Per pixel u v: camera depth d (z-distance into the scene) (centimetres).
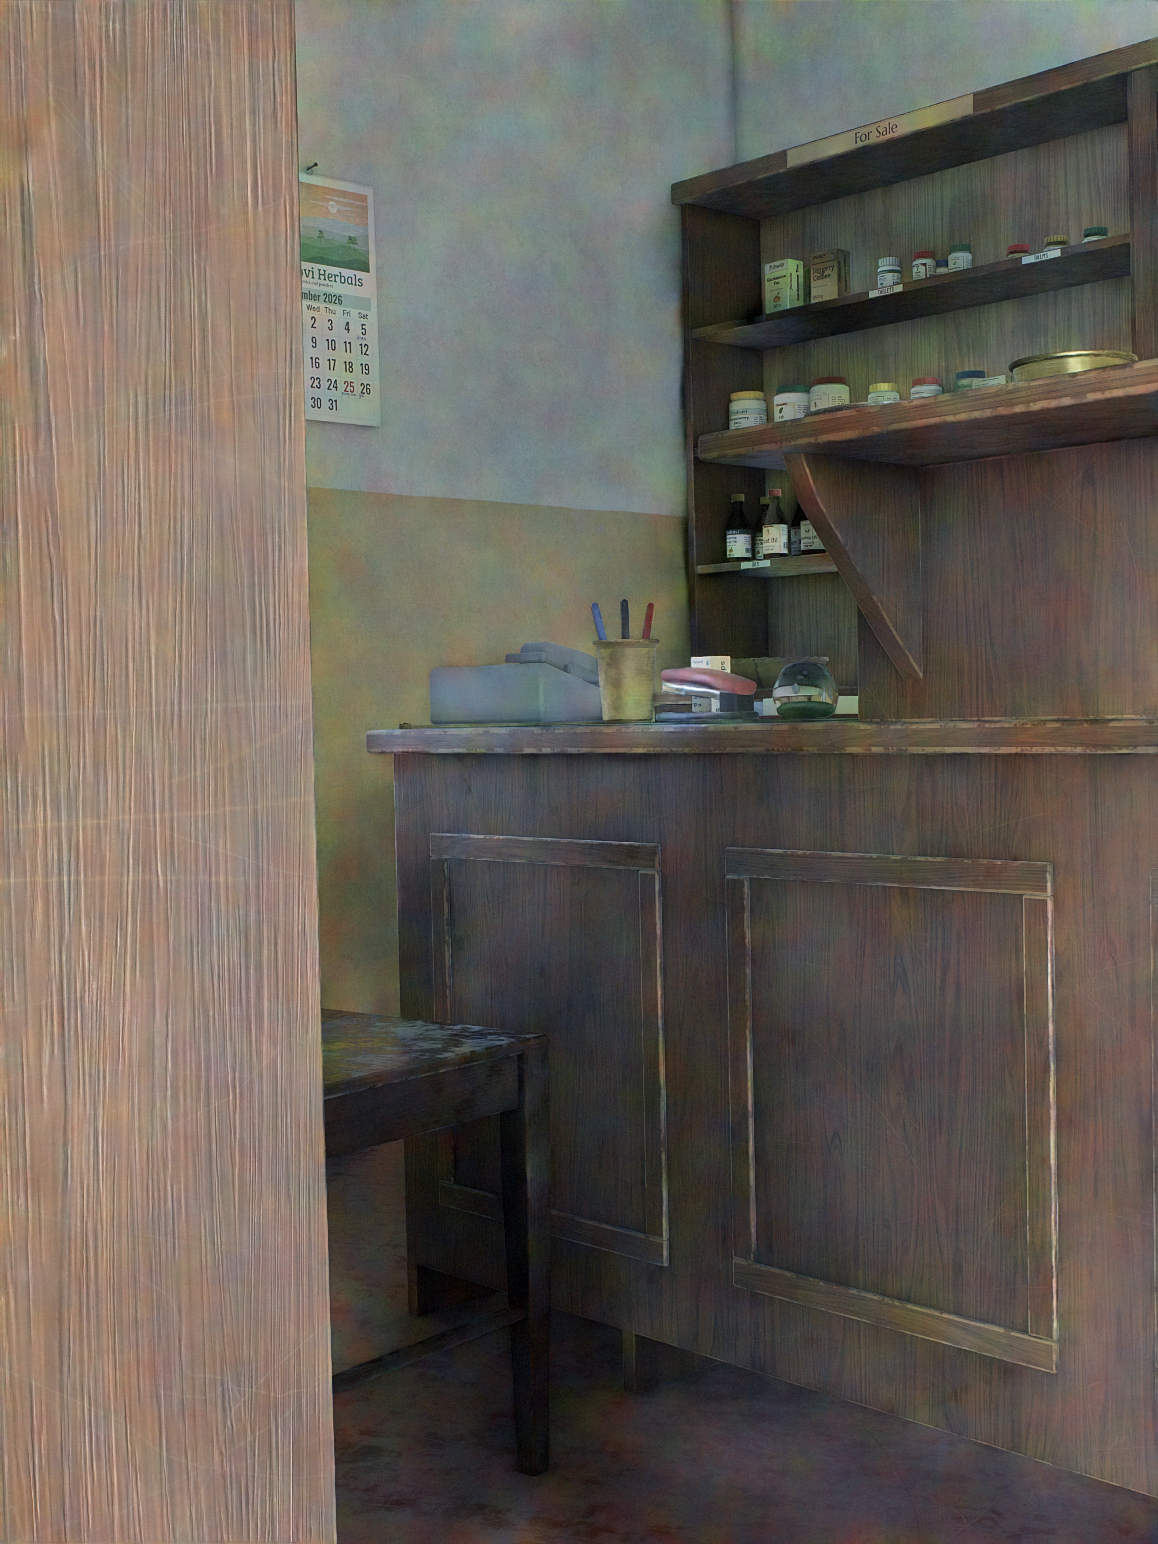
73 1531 30.8
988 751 173.7
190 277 32.1
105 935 31.1
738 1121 201.0
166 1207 31.9
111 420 31.1
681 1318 209.5
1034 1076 173.8
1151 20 389.3
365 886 398.3
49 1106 30.4
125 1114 31.4
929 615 177.7
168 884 31.9
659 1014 209.1
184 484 32.0
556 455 434.1
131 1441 31.5
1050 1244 173.2
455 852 233.9
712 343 455.9
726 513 459.7
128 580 31.3
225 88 32.5
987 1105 178.6
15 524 30.0
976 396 149.2
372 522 398.7
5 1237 29.9
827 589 456.1
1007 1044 176.7
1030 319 411.8
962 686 175.3
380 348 399.8
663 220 457.2
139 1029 31.5
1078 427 155.2
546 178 431.3
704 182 442.6
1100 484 163.9
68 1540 30.7
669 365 459.0
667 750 203.6
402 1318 244.6
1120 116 389.9
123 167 31.2
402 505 404.1
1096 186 398.6
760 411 447.9
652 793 209.6
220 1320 32.6
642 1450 199.0
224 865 32.6
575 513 438.3
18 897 30.0
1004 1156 177.5
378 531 399.8
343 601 393.8
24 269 30.0
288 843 33.5
